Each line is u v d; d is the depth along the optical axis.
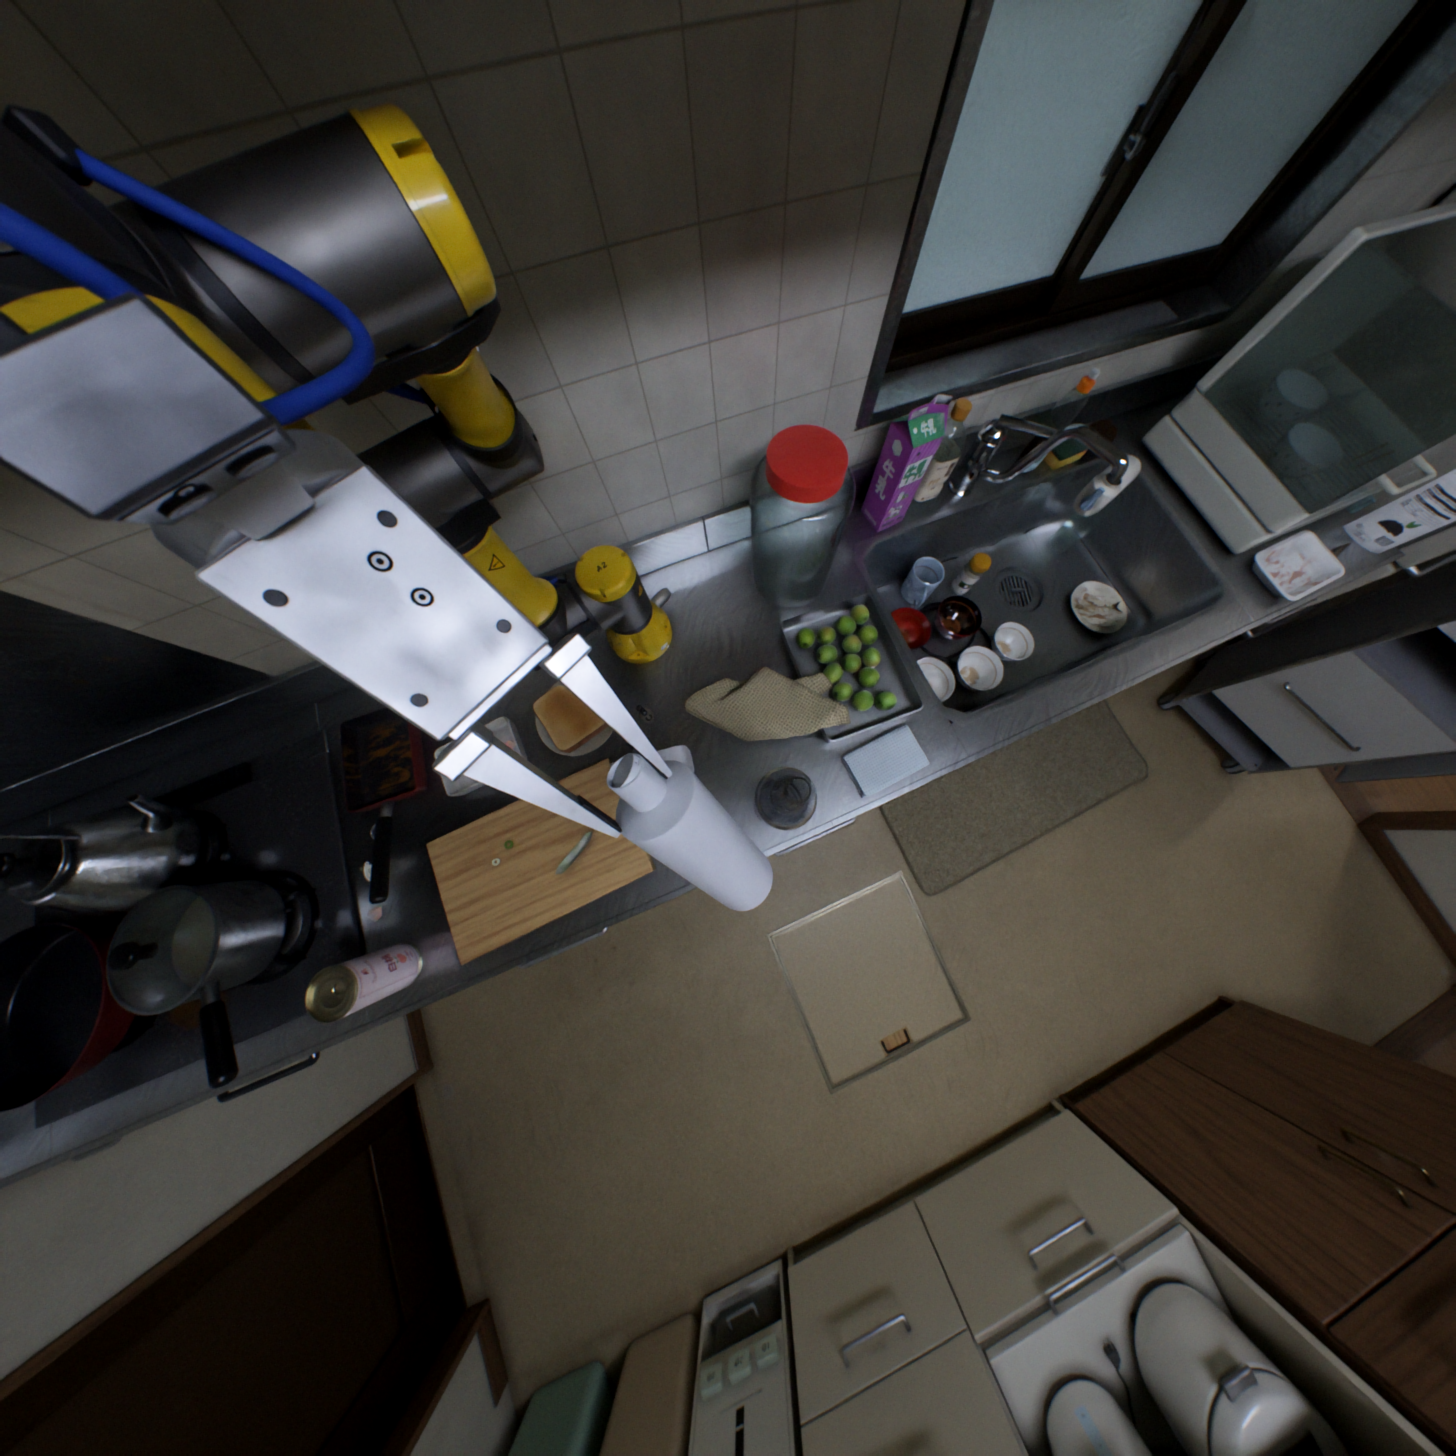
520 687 0.715
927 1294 0.920
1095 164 0.515
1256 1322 0.743
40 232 0.066
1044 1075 1.298
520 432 0.325
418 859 0.641
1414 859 1.395
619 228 0.338
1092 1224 0.914
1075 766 1.550
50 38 0.184
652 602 0.685
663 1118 1.258
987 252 0.572
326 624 0.132
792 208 0.371
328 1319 0.879
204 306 0.139
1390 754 1.108
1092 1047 1.318
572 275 0.354
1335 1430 0.650
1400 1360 0.577
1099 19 0.392
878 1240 1.080
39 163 0.096
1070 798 1.517
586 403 0.461
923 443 0.615
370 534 0.134
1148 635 0.756
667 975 1.363
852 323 0.496
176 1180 0.706
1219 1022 1.249
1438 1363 0.560
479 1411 0.992
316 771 0.665
